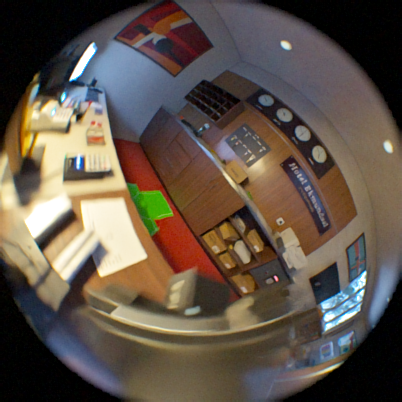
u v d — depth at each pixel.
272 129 1.252
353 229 0.783
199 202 1.466
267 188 1.442
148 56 0.581
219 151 1.672
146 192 1.470
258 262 1.233
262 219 1.310
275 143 1.279
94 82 0.456
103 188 0.307
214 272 1.493
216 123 1.393
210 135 1.690
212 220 1.420
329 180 0.974
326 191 1.021
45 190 0.127
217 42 0.624
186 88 1.431
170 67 0.909
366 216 0.605
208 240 1.577
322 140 0.924
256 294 0.054
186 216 1.592
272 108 1.153
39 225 0.080
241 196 1.207
